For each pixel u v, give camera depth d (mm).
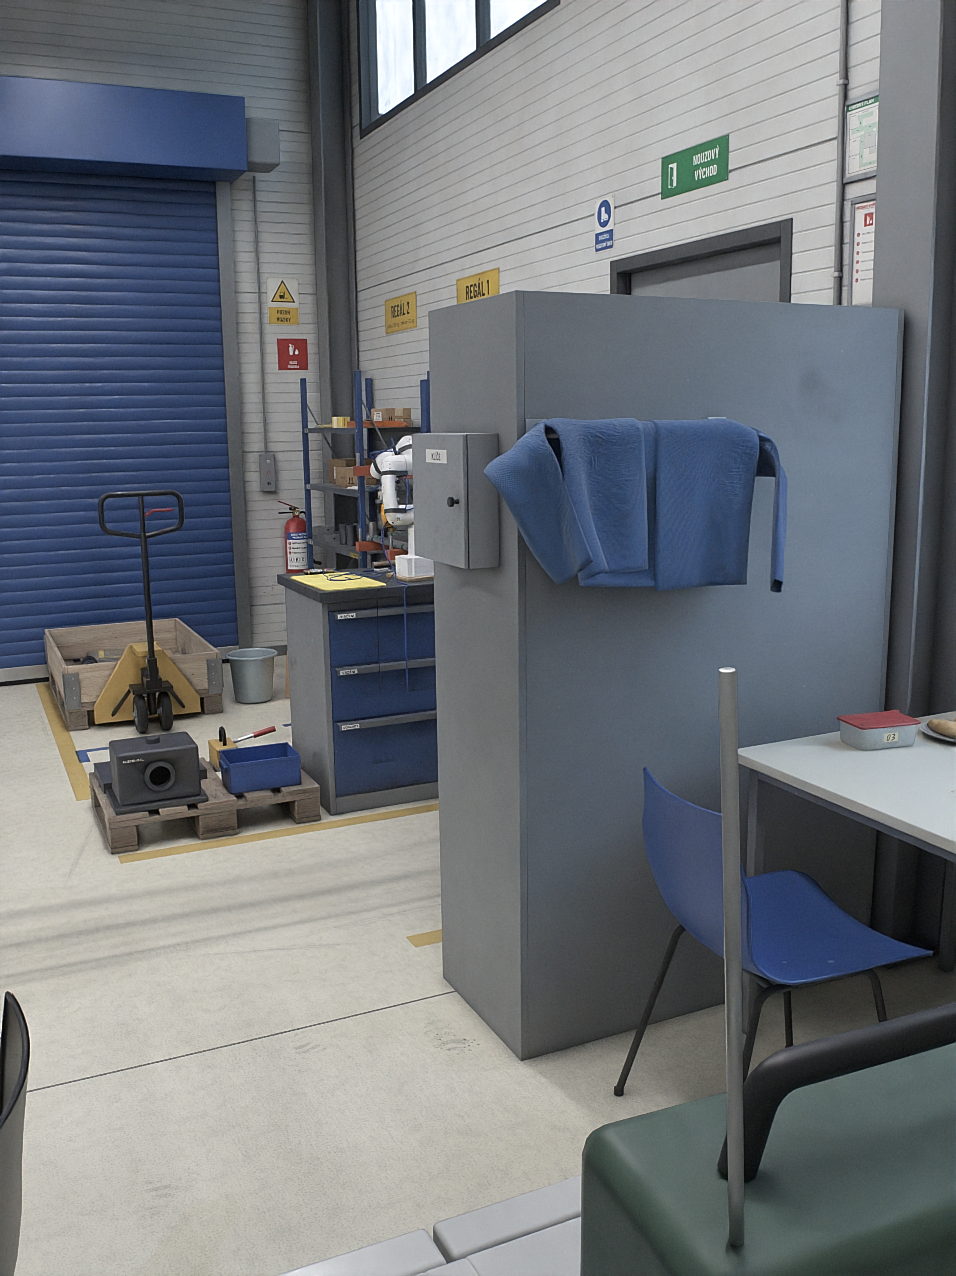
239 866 3935
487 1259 546
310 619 4430
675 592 2666
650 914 2799
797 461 2758
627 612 2617
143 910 3580
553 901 2665
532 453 2246
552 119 4741
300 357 7231
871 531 2901
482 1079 2632
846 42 3191
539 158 4876
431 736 4570
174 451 6923
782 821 2937
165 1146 2389
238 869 3908
